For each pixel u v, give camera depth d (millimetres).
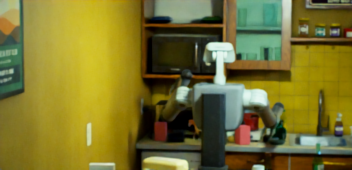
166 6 5922
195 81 5949
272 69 5539
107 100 4565
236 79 5904
